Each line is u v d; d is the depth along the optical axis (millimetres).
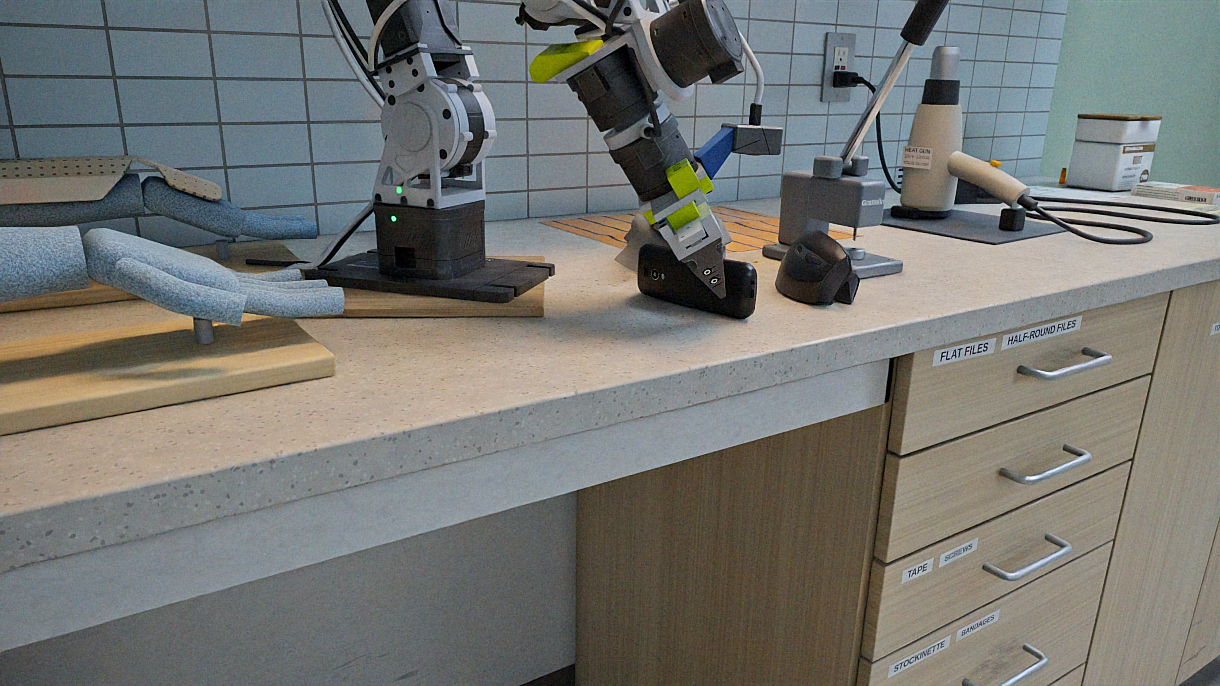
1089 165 1671
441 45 761
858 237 1137
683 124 1339
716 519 1099
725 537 1088
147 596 497
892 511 862
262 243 945
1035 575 1074
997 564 1011
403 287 770
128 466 453
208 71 961
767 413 747
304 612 1206
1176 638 1424
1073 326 957
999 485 963
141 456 465
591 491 1374
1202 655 1523
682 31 629
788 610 1006
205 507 456
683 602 1195
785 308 784
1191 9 2087
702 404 701
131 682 1099
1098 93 1965
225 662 1162
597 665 1452
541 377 596
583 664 1497
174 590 504
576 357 639
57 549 422
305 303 600
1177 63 2120
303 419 517
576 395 572
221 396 551
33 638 469
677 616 1214
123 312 731
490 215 1200
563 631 1489
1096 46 1910
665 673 1266
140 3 909
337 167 1067
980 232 1169
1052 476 950
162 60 934
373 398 552
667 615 1236
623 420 600
